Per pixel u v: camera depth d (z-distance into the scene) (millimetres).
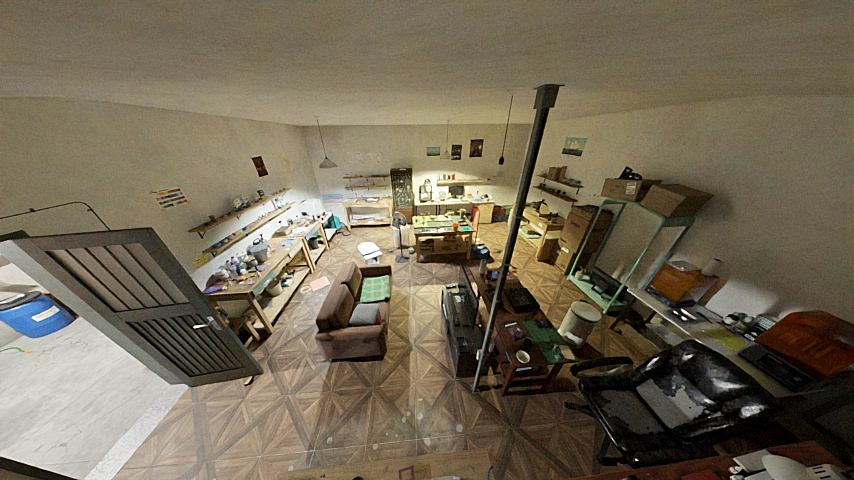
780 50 247
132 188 1848
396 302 3333
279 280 3325
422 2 135
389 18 162
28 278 2884
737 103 1981
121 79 538
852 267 1480
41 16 144
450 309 2549
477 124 5246
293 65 372
